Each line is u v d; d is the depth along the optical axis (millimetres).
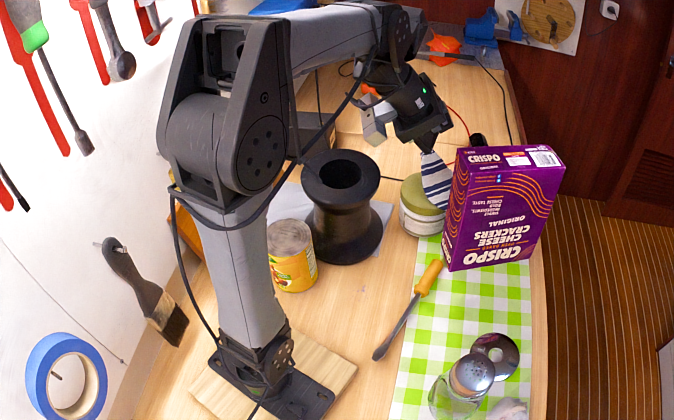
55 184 324
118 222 438
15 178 266
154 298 463
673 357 1063
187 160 263
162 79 481
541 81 1516
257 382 414
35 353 269
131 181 456
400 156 856
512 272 630
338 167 635
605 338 1338
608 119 1521
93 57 342
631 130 1509
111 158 410
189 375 537
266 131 259
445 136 900
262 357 405
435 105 509
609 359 1266
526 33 1243
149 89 458
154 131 488
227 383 514
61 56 294
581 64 1382
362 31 353
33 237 298
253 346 386
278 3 692
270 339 402
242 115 232
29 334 286
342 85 1089
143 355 521
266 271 357
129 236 463
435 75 1113
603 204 1870
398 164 838
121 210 442
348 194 571
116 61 335
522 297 594
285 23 230
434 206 641
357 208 587
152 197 506
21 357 270
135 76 424
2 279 254
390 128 930
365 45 368
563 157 1769
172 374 537
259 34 220
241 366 457
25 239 286
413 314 594
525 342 538
